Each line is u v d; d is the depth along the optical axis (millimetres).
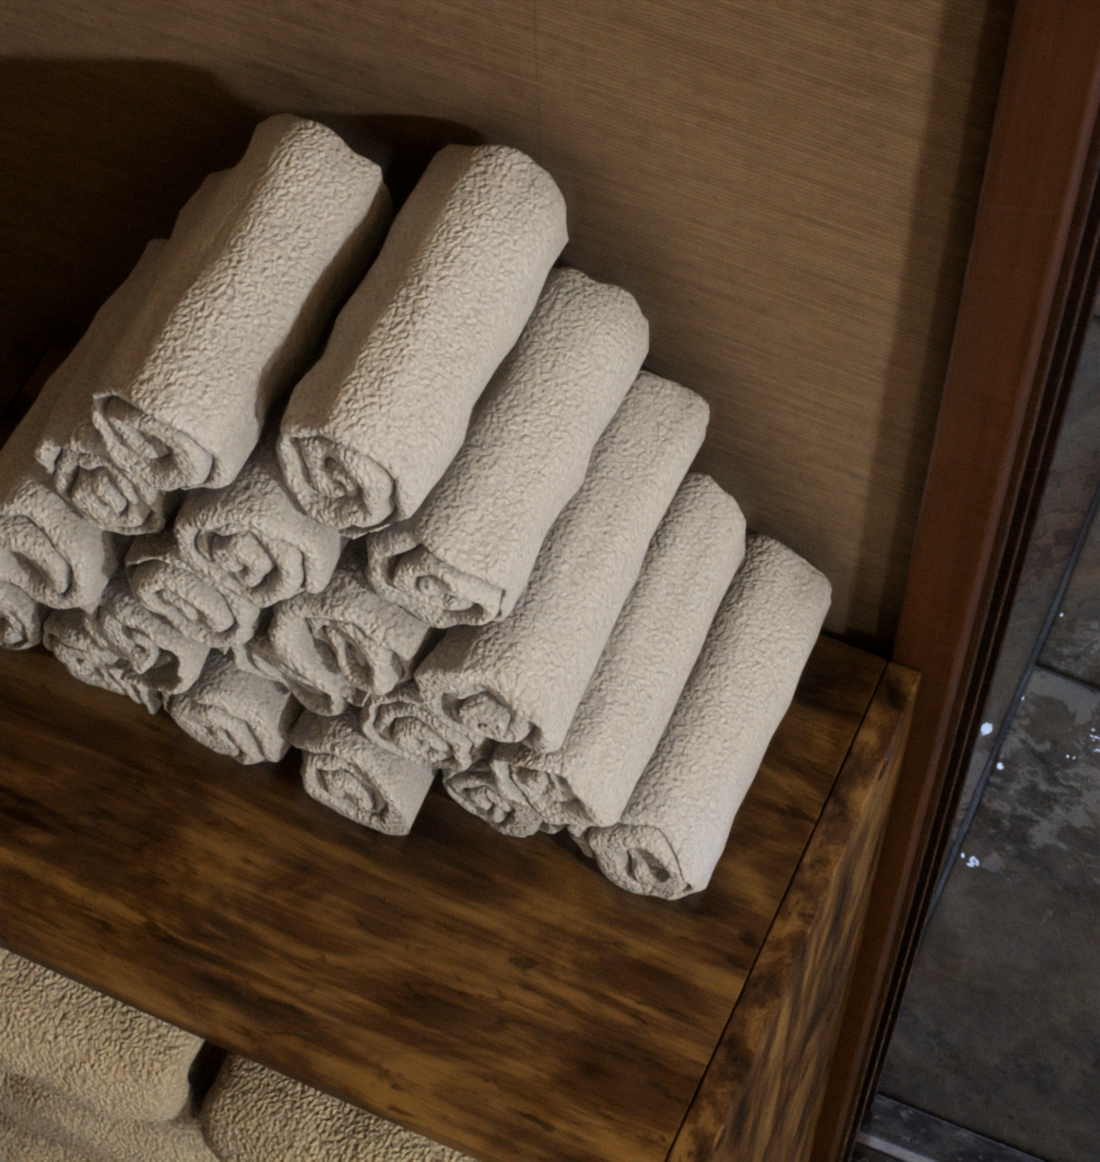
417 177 975
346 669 966
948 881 2006
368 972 1033
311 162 913
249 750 1053
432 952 1037
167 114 1012
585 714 973
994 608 1165
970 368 903
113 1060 1101
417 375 872
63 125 1051
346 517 890
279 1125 1080
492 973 1032
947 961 1974
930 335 919
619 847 1010
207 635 983
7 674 1102
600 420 952
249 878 1054
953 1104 1917
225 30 948
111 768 1080
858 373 957
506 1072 1011
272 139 923
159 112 1013
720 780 1017
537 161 934
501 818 1047
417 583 913
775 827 1060
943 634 1061
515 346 933
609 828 1010
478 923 1042
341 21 914
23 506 961
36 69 1025
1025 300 859
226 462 885
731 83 852
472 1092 1008
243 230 899
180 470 886
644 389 986
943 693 1101
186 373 870
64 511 965
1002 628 1268
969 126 818
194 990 1031
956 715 1163
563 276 945
